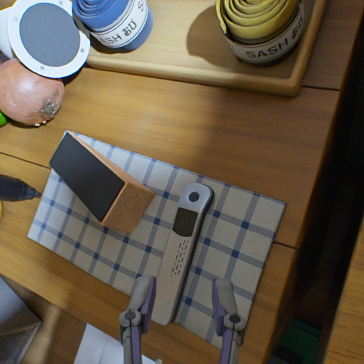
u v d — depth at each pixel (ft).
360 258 0.947
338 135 1.422
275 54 0.884
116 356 1.634
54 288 1.163
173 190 1.036
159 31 1.155
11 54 1.213
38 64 1.095
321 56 0.930
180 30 1.119
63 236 1.178
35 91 1.132
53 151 1.285
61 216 1.200
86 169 1.087
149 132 1.119
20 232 1.278
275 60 0.934
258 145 0.958
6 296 4.930
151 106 1.135
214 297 0.647
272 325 0.858
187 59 1.087
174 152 1.066
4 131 1.424
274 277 0.876
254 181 0.944
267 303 0.871
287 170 0.912
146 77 1.166
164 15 1.159
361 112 2.119
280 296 0.862
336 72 0.906
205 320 0.921
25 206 1.293
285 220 0.890
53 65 1.122
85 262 1.120
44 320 4.859
